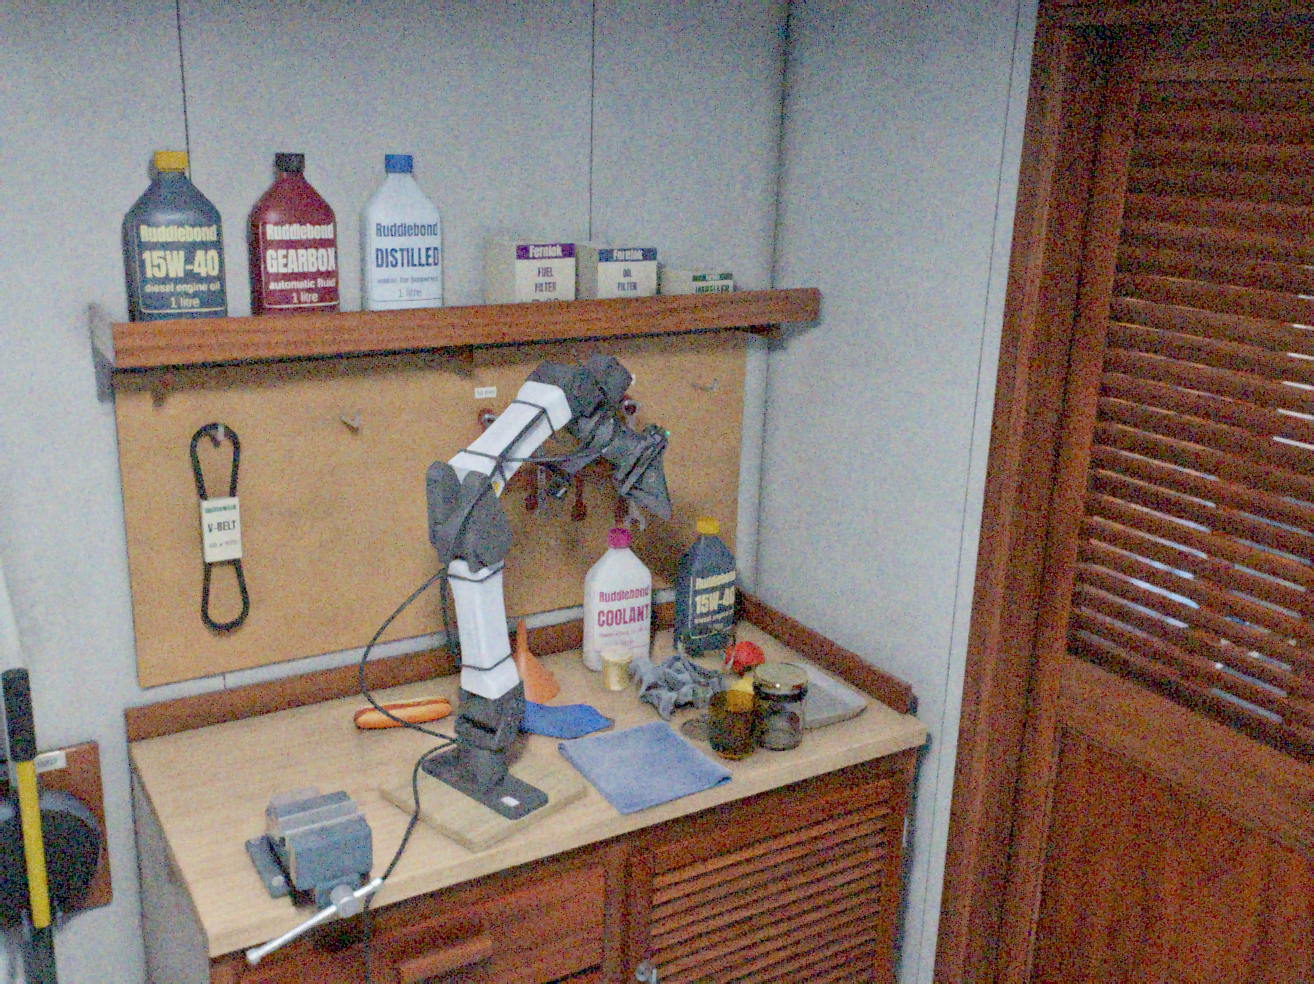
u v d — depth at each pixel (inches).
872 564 84.72
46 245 65.92
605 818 67.78
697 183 85.24
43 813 69.82
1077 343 71.85
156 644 73.56
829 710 80.59
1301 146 59.54
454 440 80.08
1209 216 64.55
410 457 78.81
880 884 81.17
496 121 76.81
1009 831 80.42
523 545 84.66
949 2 73.09
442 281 77.60
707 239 86.77
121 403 69.22
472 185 77.04
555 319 73.89
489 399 80.62
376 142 73.38
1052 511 74.84
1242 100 62.35
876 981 83.07
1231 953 68.45
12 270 65.41
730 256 88.11
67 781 72.85
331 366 74.74
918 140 76.46
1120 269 69.44
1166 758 70.02
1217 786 67.46
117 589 72.19
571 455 63.49
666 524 90.37
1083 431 72.20
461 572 64.34
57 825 70.16
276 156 67.19
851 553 86.49
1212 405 65.24
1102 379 70.88
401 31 72.54
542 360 81.88
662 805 69.60
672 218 84.92
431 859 63.52
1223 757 66.93
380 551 79.37
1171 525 68.01
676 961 73.55
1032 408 71.61
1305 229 60.54
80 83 64.88
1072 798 76.69
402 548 80.10
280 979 59.93
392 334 68.98
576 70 78.67
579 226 81.48
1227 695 112.64
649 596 85.37
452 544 61.42
